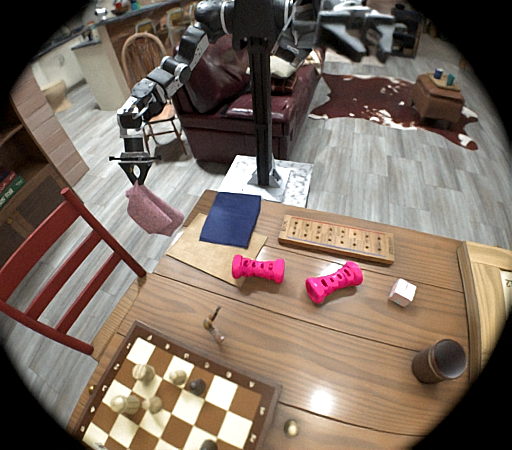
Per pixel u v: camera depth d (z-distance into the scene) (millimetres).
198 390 388
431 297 526
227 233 684
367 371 449
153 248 1603
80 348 739
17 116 1283
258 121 933
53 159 1893
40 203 1589
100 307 1360
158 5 2468
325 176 1908
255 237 674
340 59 3698
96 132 2777
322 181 1875
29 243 568
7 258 1409
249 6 612
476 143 2078
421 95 2180
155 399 385
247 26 657
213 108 1720
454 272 557
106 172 2211
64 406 1014
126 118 644
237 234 678
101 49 2439
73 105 3536
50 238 620
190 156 2237
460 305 504
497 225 1468
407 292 502
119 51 2491
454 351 390
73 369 1139
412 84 2974
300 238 638
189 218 746
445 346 404
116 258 841
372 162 1975
